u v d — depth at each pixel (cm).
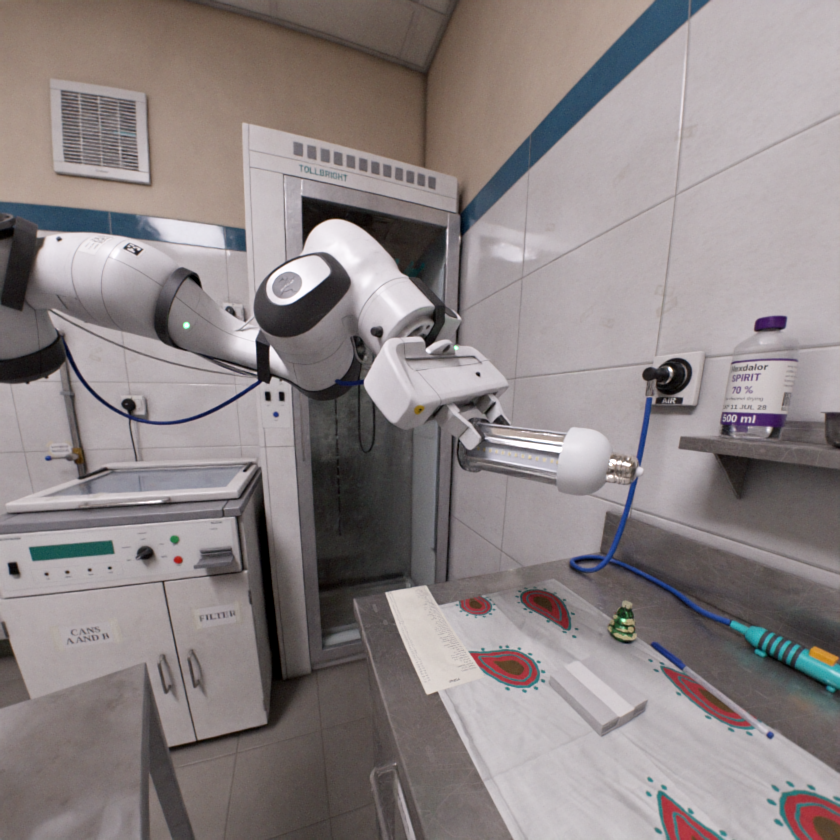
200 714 103.9
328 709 126.4
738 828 22.7
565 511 85.7
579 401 79.3
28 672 83.6
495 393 39.1
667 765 28.0
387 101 149.1
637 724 32.2
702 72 48.4
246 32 124.5
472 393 33.2
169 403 144.6
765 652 41.0
